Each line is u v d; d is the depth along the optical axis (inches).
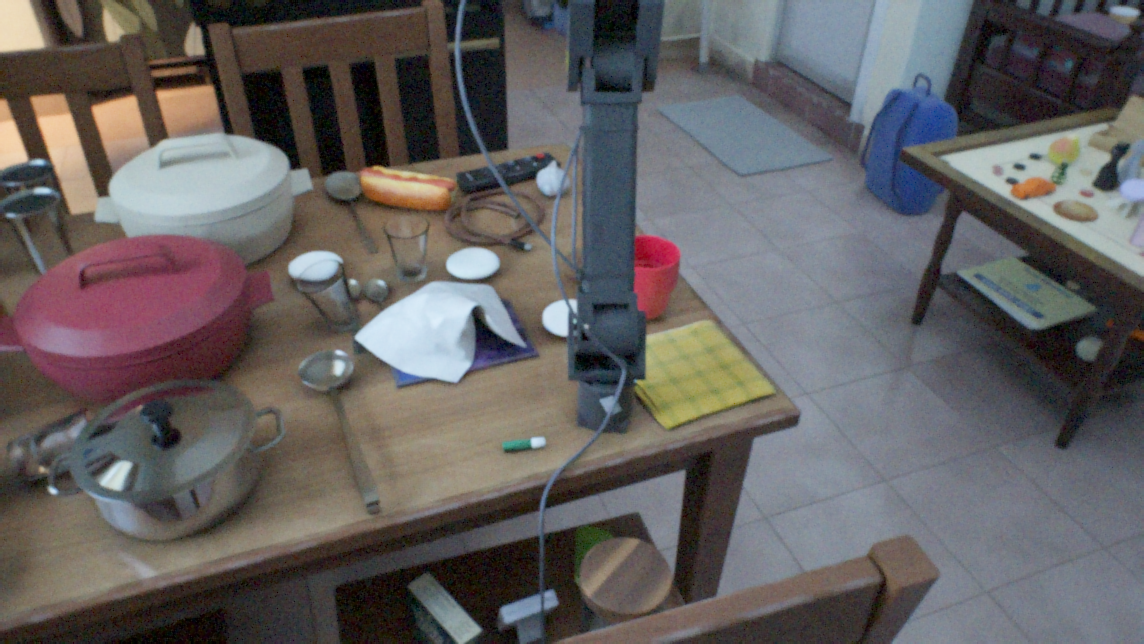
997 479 72.97
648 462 34.37
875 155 113.25
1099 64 99.66
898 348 87.70
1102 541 67.69
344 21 58.57
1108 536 68.11
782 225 108.10
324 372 37.49
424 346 37.83
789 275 98.63
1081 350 76.26
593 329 32.80
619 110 31.35
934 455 75.20
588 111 31.38
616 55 30.76
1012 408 80.43
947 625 61.26
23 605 27.88
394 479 32.64
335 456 33.58
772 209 111.50
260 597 62.26
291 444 34.08
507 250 46.38
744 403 36.43
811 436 76.91
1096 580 64.63
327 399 36.30
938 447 76.02
